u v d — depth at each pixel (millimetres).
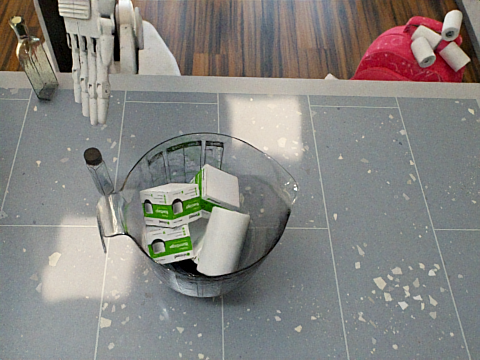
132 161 609
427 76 1139
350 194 598
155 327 500
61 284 520
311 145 636
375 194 600
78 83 487
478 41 1741
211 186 462
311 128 652
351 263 549
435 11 1936
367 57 1210
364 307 522
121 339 492
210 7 1882
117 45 1187
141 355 484
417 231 575
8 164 598
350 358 492
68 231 553
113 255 540
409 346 502
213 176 472
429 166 627
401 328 511
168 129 639
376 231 572
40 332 492
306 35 1822
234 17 1857
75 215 565
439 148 644
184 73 1686
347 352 495
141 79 686
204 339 496
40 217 561
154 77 689
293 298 523
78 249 542
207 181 462
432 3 1962
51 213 565
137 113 651
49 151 611
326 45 1798
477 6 1757
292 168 615
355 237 566
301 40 1806
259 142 635
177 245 446
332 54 1773
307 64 1739
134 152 617
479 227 582
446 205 596
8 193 576
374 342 502
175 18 1838
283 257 549
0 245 540
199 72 1692
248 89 685
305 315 514
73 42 461
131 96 667
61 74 684
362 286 534
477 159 637
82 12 411
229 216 408
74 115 644
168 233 441
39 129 629
